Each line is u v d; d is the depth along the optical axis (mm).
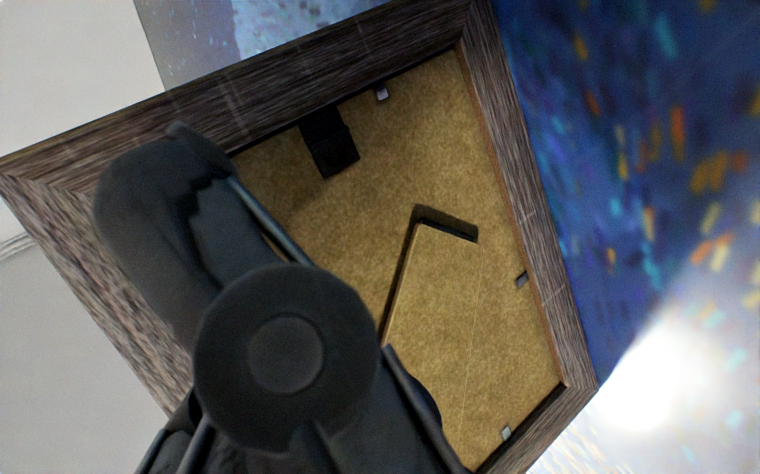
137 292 131
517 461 231
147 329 134
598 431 286
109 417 683
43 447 655
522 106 202
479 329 211
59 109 669
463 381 199
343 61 155
